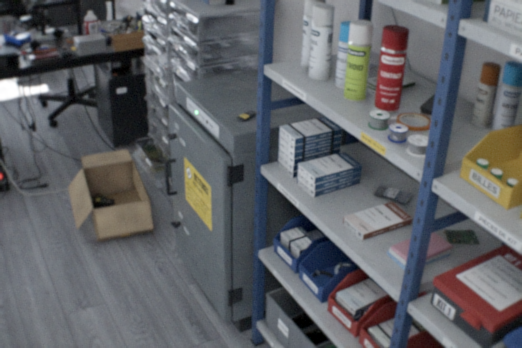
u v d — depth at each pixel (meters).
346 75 1.676
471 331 1.388
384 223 1.776
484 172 1.265
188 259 2.713
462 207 1.274
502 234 1.185
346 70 1.672
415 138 1.437
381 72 1.599
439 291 1.462
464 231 1.791
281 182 2.001
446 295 1.444
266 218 2.220
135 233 3.146
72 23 4.321
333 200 1.919
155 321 2.599
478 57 1.747
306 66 1.911
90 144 4.003
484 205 1.248
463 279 1.461
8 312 2.568
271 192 2.278
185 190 2.536
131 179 3.486
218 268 2.385
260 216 2.200
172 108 2.468
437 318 1.461
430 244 1.669
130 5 4.679
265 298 2.521
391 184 2.021
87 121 4.309
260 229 2.228
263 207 2.188
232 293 2.403
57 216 3.251
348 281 1.984
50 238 3.073
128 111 3.893
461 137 1.530
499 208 1.240
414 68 2.006
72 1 3.360
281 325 2.293
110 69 3.838
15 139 4.020
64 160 3.798
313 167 1.951
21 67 3.177
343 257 2.203
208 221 2.366
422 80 1.873
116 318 2.597
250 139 2.121
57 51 3.398
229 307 2.439
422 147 1.418
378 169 2.107
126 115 3.898
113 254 2.993
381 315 1.859
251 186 2.216
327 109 1.658
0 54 3.153
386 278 1.592
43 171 3.665
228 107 2.285
